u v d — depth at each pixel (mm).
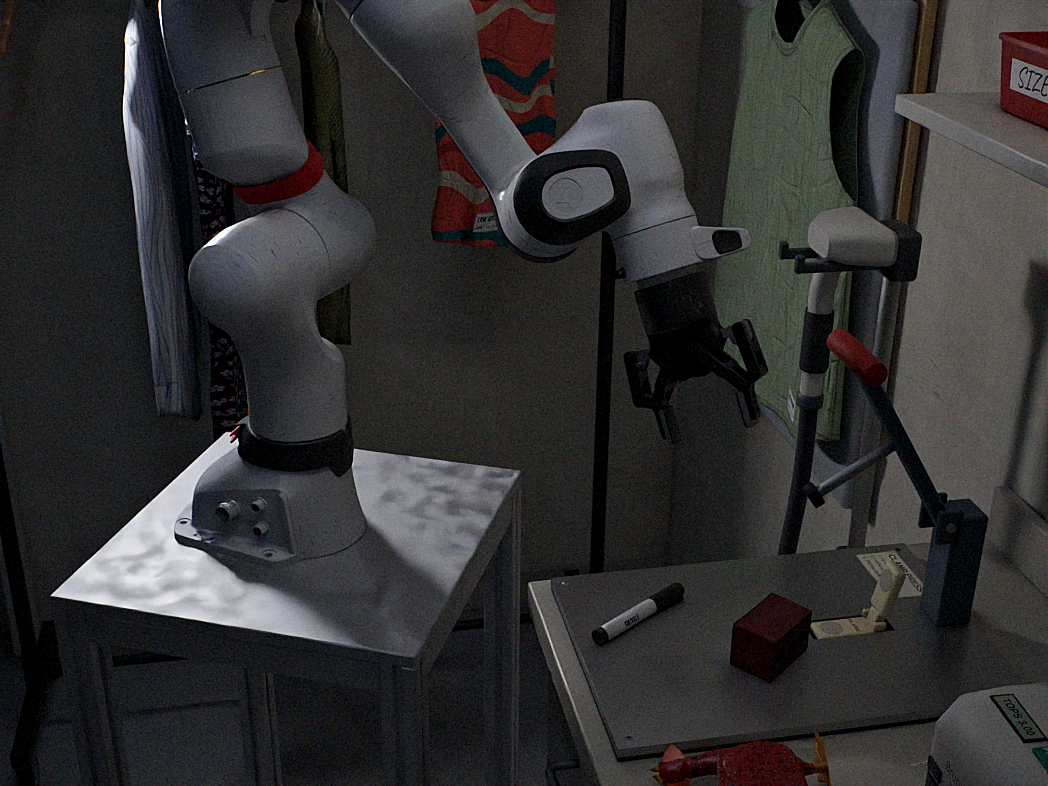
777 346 2078
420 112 2578
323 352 1425
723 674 1346
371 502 1624
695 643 1395
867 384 1251
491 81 2267
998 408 1627
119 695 2771
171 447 2768
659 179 1283
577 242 1286
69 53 2404
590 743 1270
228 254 1311
